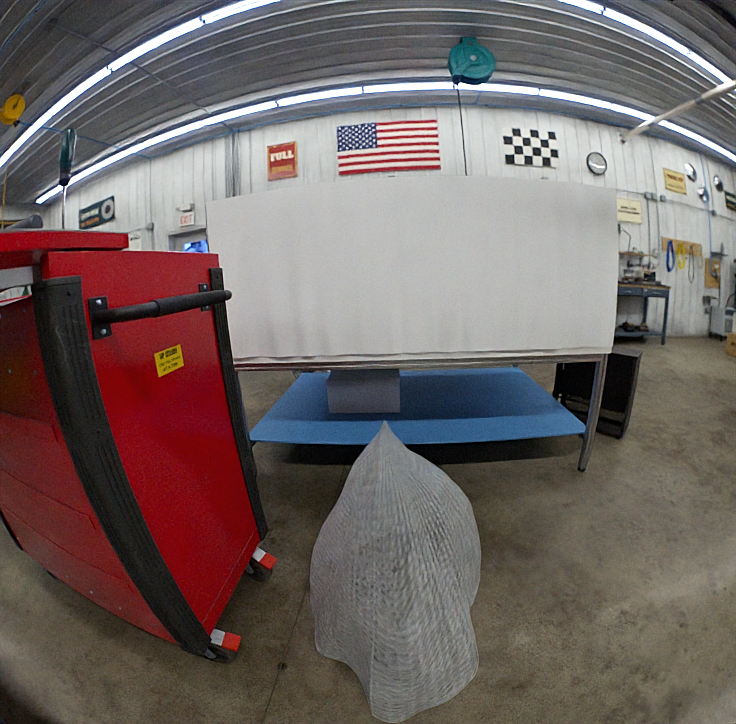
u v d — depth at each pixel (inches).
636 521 40.99
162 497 22.55
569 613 29.20
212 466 30.56
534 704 18.39
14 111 54.94
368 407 76.09
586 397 78.60
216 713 18.86
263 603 35.98
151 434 22.28
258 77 120.68
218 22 74.99
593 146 150.40
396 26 90.81
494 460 67.87
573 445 68.86
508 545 43.69
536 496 53.96
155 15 58.44
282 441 64.48
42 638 17.77
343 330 55.32
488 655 26.56
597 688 16.97
